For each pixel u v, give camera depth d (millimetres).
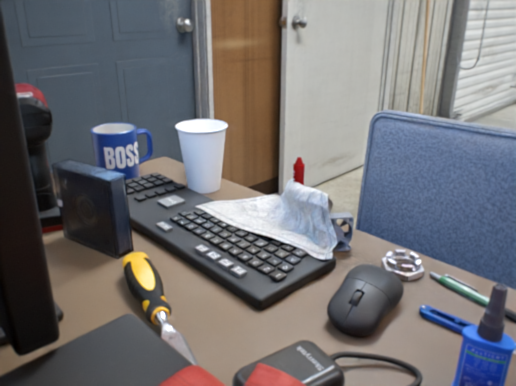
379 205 744
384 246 645
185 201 749
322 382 380
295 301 528
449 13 3740
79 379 299
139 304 522
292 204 666
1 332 457
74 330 481
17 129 262
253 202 781
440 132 665
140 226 676
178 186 796
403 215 717
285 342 464
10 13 1603
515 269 633
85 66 1835
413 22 3383
